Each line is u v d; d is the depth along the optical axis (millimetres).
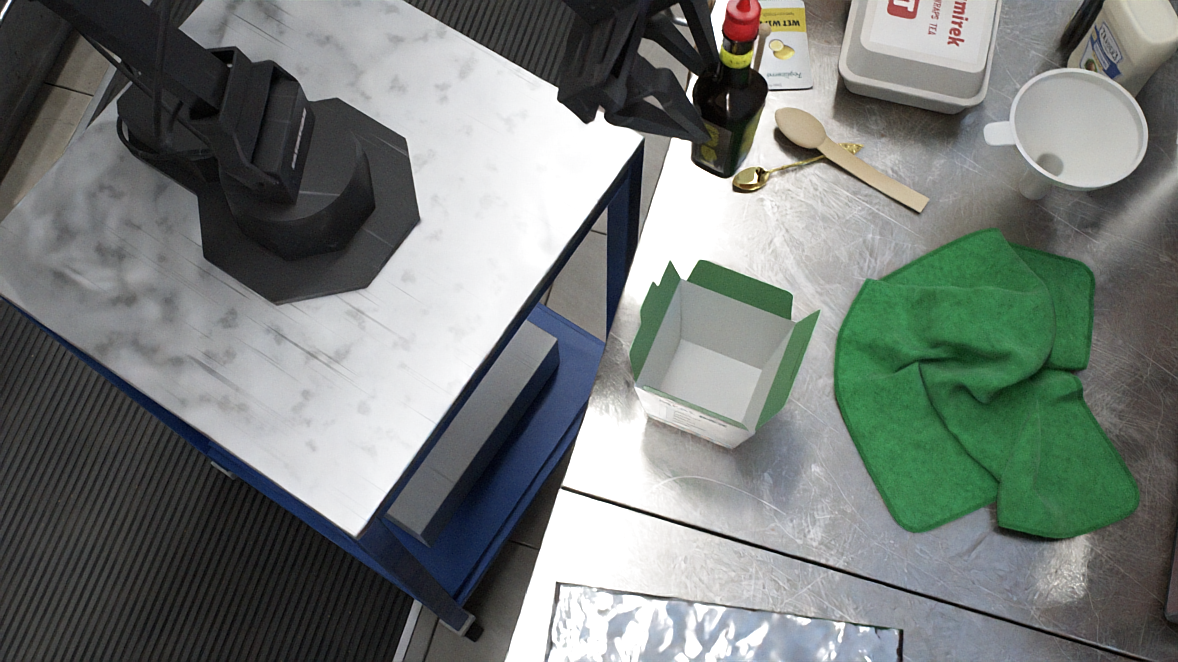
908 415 979
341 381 1045
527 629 925
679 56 796
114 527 1865
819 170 1065
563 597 933
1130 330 1006
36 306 1074
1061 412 979
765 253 1036
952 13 1035
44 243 1096
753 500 959
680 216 1050
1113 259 1030
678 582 936
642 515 955
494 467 1667
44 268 1087
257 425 1031
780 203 1053
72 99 2146
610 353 1005
